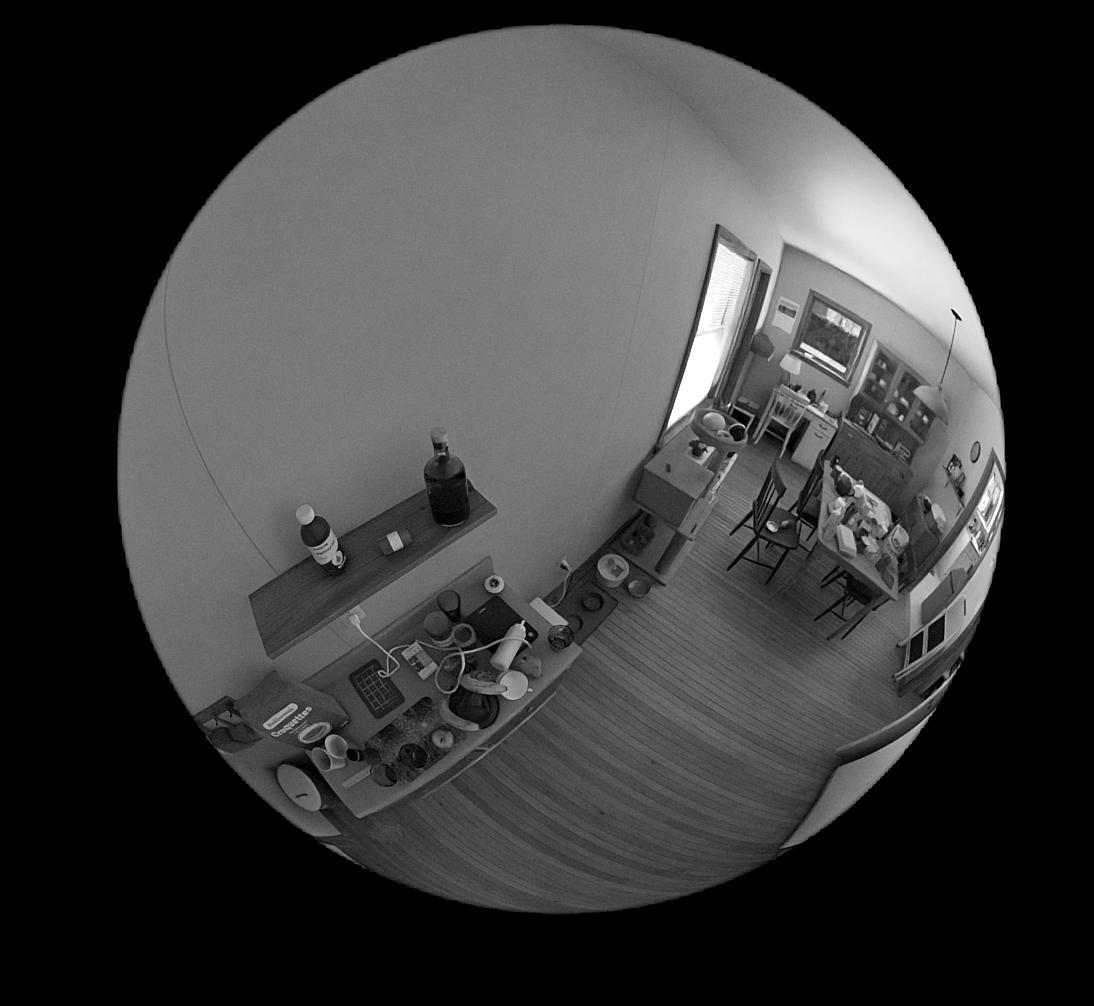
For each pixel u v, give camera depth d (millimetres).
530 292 655
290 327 326
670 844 733
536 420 930
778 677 1549
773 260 2435
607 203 640
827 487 1964
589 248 699
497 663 814
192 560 278
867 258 1253
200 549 295
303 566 506
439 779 759
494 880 496
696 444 2204
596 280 789
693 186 834
